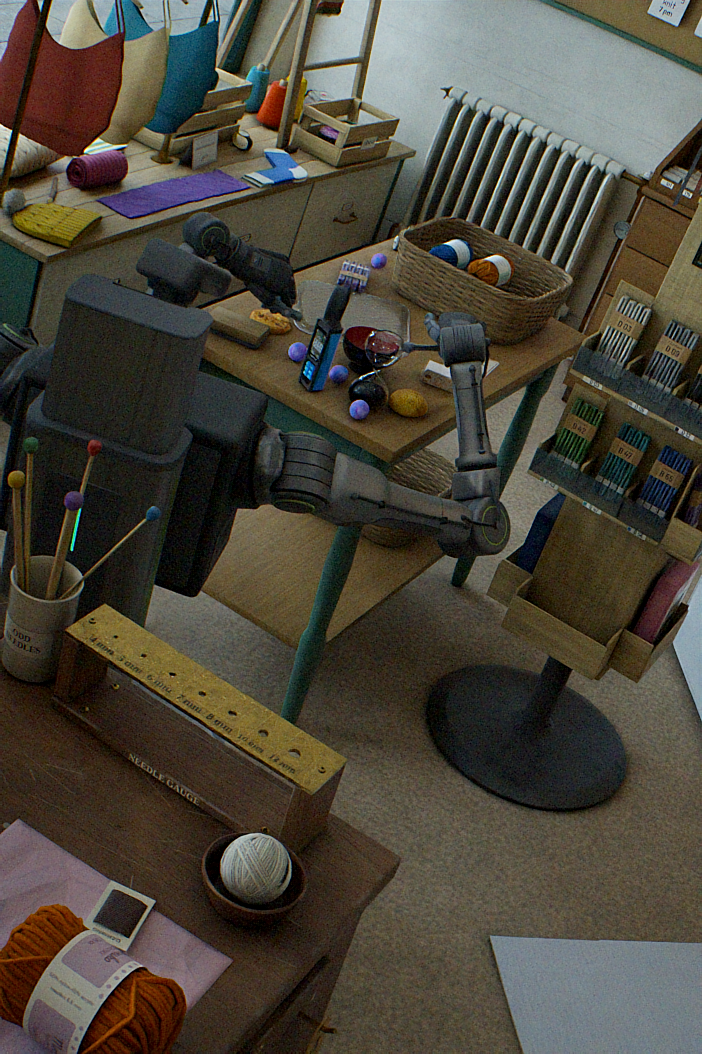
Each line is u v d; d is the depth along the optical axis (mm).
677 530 2741
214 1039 1271
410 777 3049
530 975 2757
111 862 1370
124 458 1871
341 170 4351
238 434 2033
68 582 1498
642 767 3404
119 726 1494
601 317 4475
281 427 2653
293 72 4156
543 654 3584
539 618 2930
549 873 3005
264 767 2885
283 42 4692
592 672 2949
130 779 1464
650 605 2972
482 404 2517
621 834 3193
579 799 3193
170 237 3690
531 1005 2699
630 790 3322
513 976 2735
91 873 1347
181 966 1315
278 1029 1432
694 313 2604
